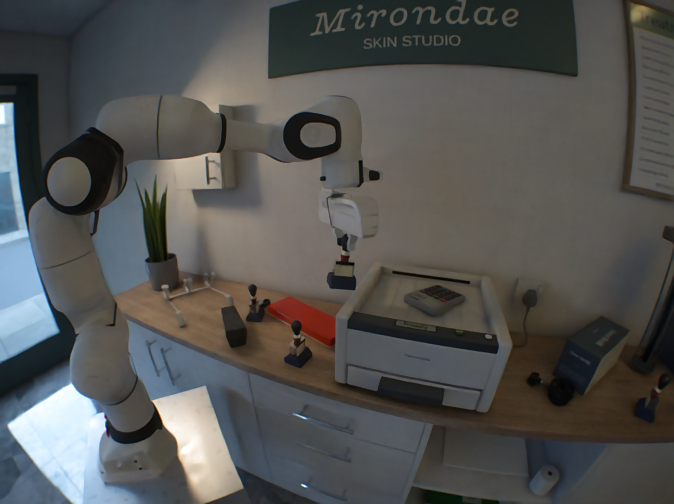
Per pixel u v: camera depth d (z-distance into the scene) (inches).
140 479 18.75
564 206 27.20
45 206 12.67
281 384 28.68
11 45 35.78
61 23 42.04
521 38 22.78
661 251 22.82
